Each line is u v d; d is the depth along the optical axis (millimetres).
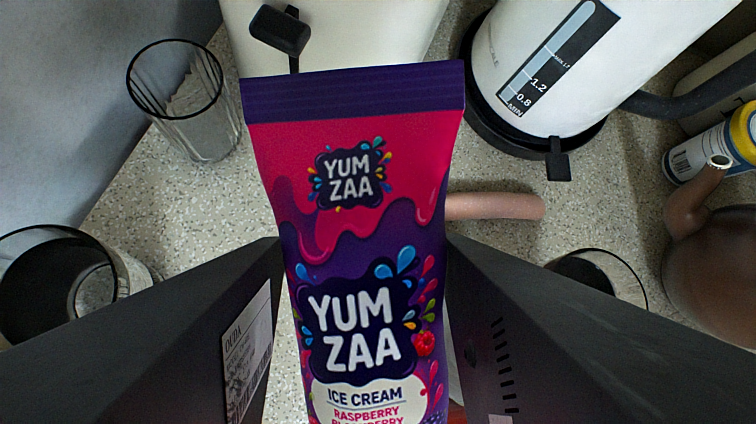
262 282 96
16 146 310
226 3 274
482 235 407
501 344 69
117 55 365
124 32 360
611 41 286
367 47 257
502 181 424
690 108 369
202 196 367
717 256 352
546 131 393
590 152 452
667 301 427
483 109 413
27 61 287
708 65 448
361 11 234
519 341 62
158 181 363
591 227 431
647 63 300
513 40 342
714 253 355
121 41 362
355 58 268
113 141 415
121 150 434
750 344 355
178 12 418
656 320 56
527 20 323
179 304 64
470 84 417
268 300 101
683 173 440
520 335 61
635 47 285
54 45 301
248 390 82
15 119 299
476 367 86
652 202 451
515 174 429
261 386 94
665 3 251
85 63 335
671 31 269
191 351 56
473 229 406
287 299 360
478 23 440
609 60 299
